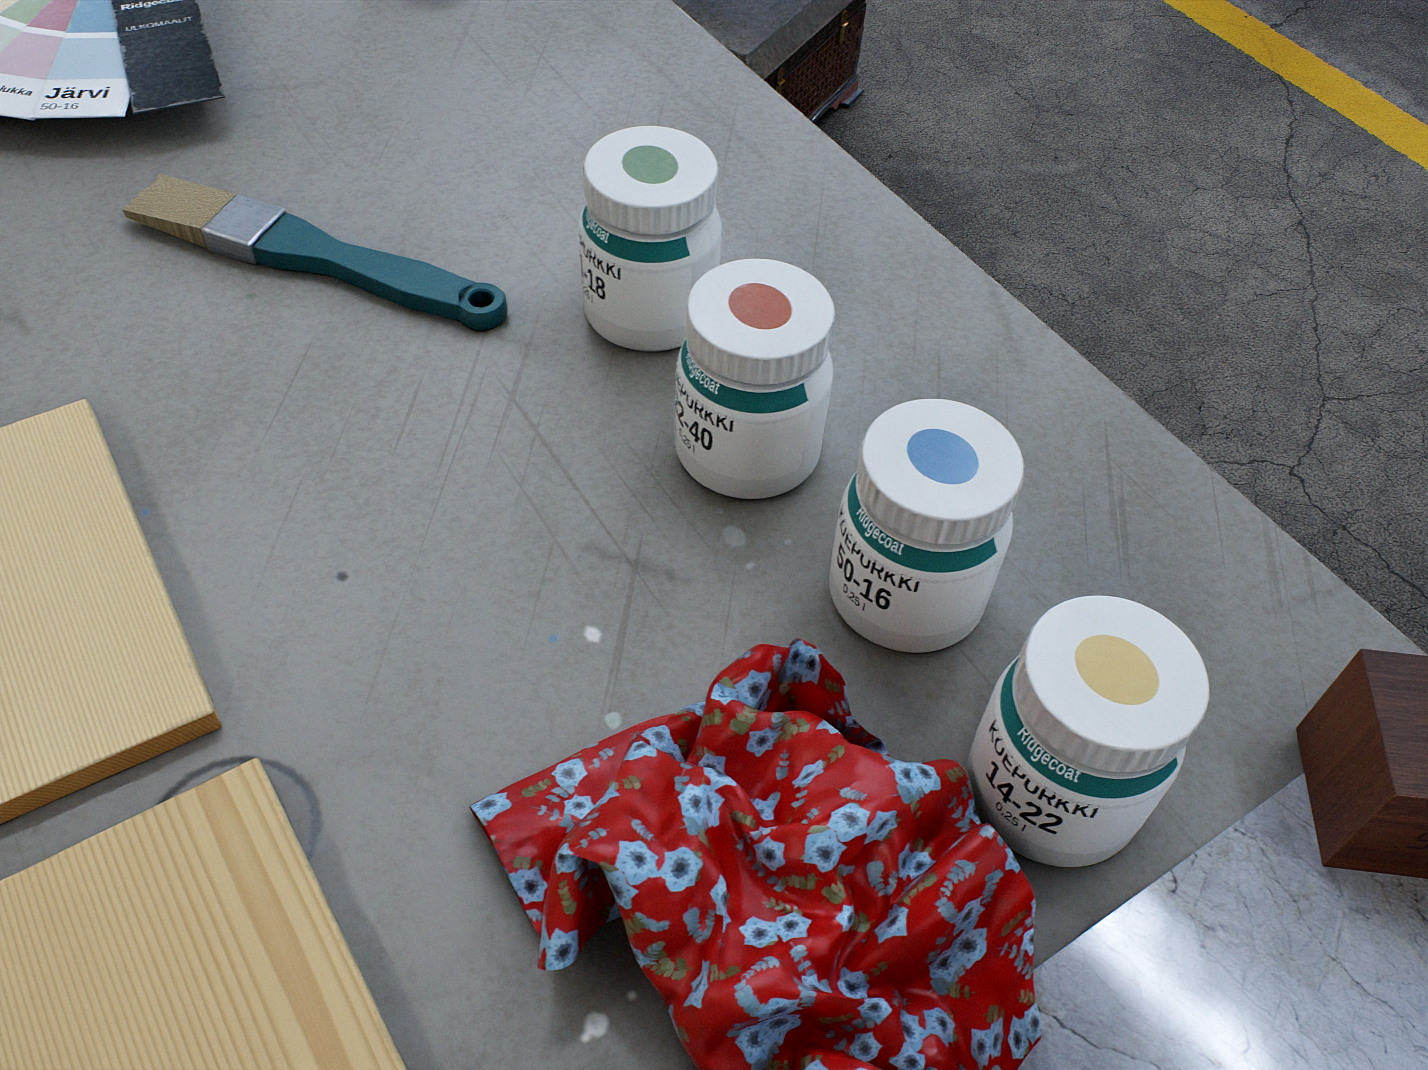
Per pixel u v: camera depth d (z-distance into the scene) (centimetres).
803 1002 42.1
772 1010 42.0
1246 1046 46.5
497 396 65.0
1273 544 60.9
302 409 64.0
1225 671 56.4
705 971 42.8
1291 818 52.1
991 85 250.5
